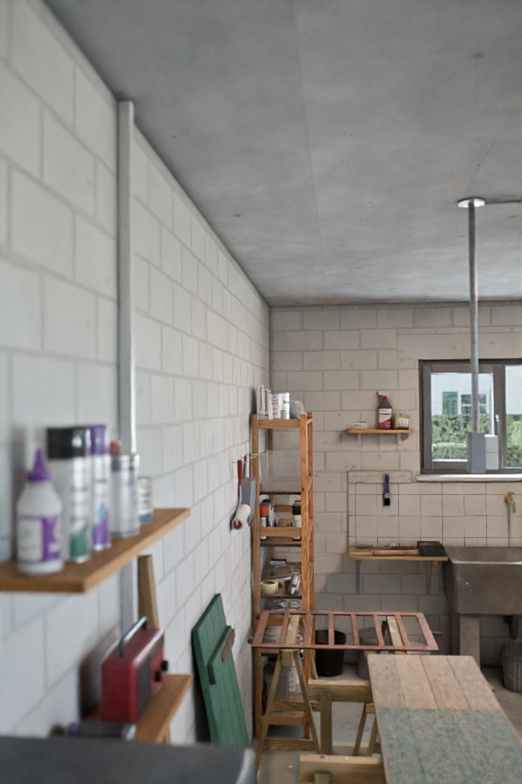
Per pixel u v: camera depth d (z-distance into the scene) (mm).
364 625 4865
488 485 4771
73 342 1300
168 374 2028
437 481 4822
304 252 3207
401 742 2181
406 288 4251
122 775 732
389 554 4535
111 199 1528
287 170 2071
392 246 3099
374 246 3096
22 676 1067
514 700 4209
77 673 1295
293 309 4960
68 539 1012
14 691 1039
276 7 1208
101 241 1460
